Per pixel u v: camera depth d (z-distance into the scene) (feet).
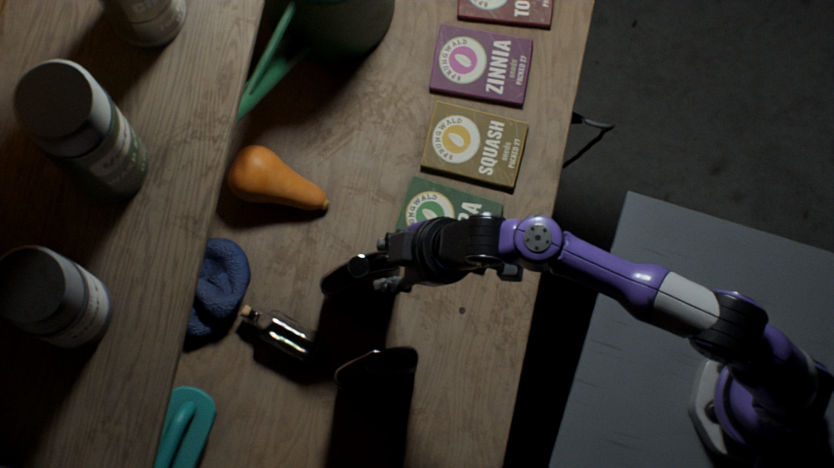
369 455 5.726
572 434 5.947
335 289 5.456
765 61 8.956
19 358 4.128
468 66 5.951
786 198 8.818
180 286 4.171
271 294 5.821
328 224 5.872
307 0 5.329
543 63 6.001
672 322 4.639
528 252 4.642
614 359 6.001
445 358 5.794
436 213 5.849
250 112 5.941
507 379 5.786
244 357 5.778
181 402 5.611
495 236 4.700
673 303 4.619
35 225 4.191
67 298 3.631
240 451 5.718
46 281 3.626
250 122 5.934
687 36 8.971
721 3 9.010
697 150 8.855
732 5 9.010
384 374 5.573
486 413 5.762
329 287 5.457
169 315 4.157
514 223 4.697
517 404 8.537
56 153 3.623
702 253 6.081
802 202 8.816
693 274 6.066
